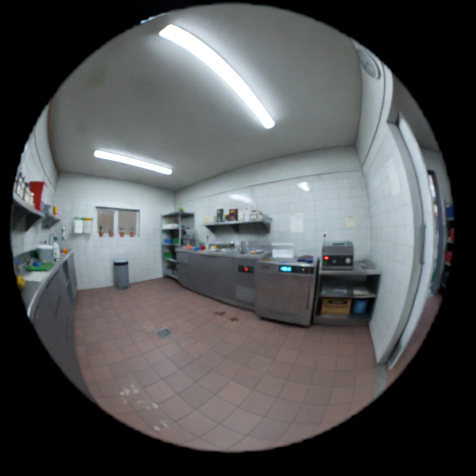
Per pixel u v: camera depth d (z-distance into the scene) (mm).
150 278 3392
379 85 278
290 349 1092
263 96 1068
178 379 723
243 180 2778
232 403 526
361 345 775
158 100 1001
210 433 217
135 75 600
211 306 2202
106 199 2530
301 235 2124
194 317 1825
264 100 1122
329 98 897
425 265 333
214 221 2806
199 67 707
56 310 406
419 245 418
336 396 347
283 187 2309
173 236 4112
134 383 527
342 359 725
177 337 1325
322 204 1923
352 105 857
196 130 1615
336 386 453
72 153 1224
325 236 1875
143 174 2763
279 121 1436
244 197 2757
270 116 1365
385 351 411
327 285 1585
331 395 384
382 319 721
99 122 969
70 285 1180
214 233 3169
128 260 2728
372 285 1185
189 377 769
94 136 1156
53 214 1013
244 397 583
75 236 1895
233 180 2921
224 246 2812
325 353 895
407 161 450
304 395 493
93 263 2208
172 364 892
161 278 3581
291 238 2218
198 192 3548
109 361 639
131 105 946
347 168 1659
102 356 650
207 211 3311
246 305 2098
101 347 763
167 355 1001
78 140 1048
